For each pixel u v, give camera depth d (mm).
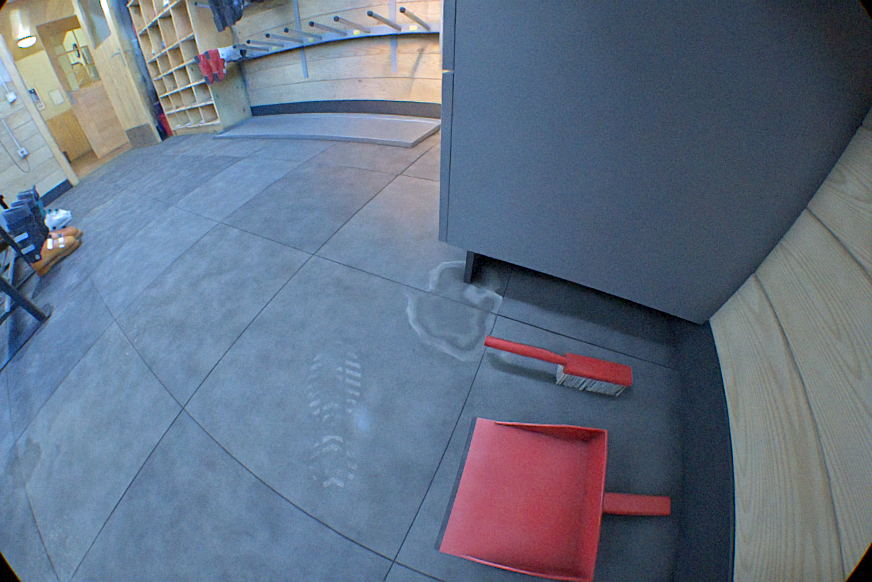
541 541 302
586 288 655
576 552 279
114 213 1019
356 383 494
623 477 357
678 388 457
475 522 331
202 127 1876
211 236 807
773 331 255
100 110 2047
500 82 339
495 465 392
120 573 179
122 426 364
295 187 1003
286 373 499
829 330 159
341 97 1613
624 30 223
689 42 193
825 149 158
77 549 171
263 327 570
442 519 338
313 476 374
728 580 141
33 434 274
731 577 141
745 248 313
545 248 509
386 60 1343
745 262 326
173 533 259
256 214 884
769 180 234
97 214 1046
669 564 238
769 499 158
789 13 101
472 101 375
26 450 242
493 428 435
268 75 1632
